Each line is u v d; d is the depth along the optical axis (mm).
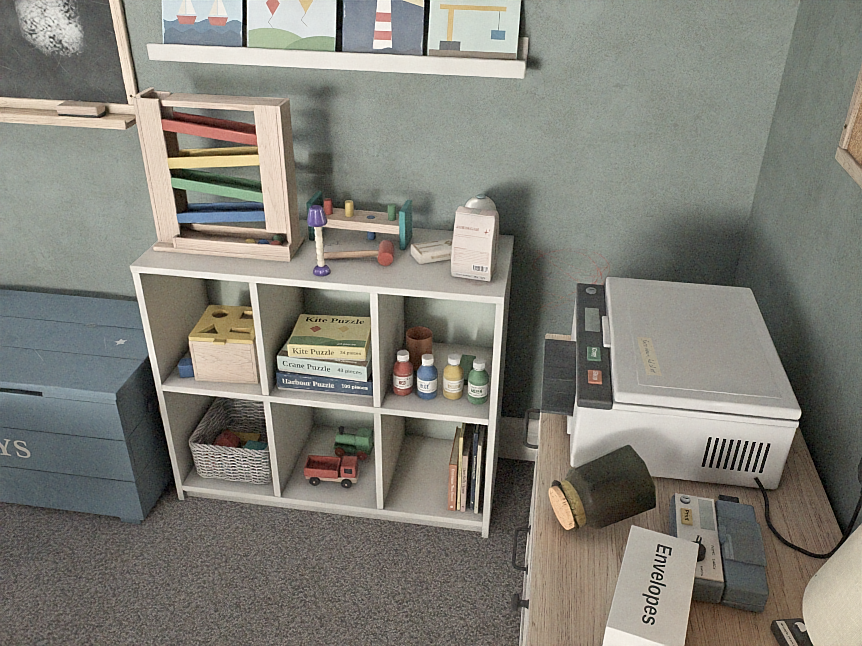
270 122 1760
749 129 1850
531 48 1834
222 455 2204
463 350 2220
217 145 2080
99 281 2364
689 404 1194
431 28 1794
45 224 2290
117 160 2149
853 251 1291
